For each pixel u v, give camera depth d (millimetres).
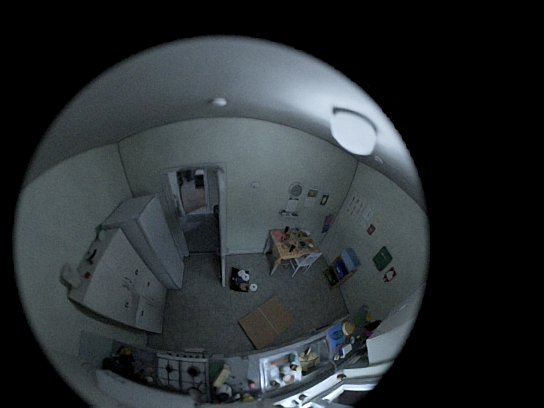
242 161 1538
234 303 2217
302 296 2186
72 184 543
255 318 1904
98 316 818
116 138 837
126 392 184
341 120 204
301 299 2144
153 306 1657
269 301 2105
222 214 1224
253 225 2437
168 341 1670
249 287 2439
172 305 2170
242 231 2539
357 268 1644
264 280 2531
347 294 1841
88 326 617
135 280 1328
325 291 2170
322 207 2109
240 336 1776
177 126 1093
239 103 558
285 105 433
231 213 2207
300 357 880
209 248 3192
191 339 1736
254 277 2594
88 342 511
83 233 796
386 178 616
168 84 205
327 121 407
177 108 577
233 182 1782
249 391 639
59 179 356
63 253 519
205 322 1967
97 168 843
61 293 417
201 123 1105
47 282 281
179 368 829
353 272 1665
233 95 412
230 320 1990
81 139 284
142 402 171
